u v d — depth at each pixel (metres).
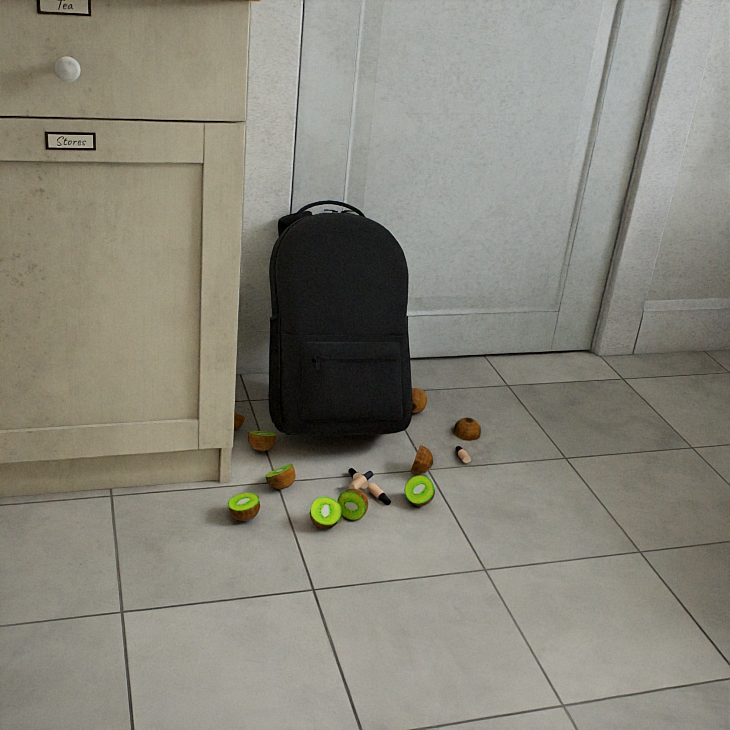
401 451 1.952
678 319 2.434
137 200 1.485
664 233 2.318
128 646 1.422
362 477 1.804
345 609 1.535
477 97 2.025
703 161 2.250
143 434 1.678
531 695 1.415
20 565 1.552
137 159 1.447
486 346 2.338
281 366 1.857
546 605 1.589
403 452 1.949
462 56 1.974
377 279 1.889
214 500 1.750
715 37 2.105
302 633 1.480
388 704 1.374
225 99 1.440
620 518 1.823
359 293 1.876
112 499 1.724
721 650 1.536
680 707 1.422
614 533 1.780
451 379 2.238
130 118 1.416
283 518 1.724
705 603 1.632
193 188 1.500
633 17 2.033
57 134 1.397
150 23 1.360
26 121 1.379
